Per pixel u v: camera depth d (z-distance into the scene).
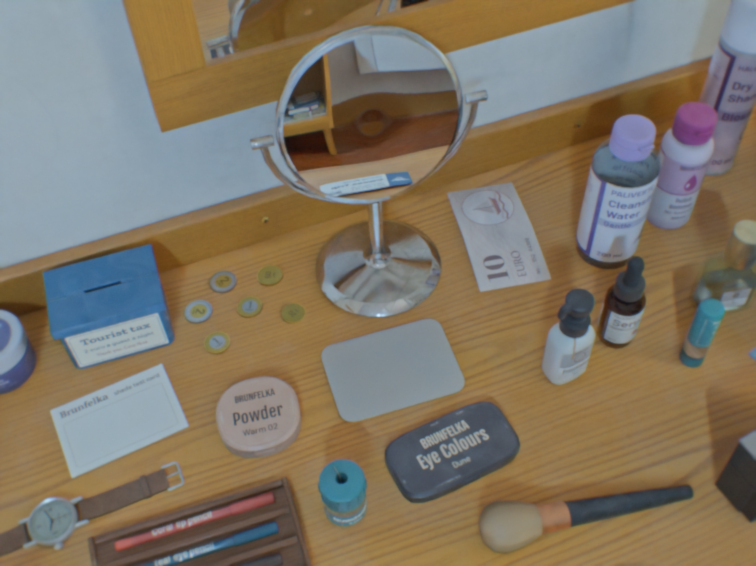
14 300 0.816
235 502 0.697
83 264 0.786
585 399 0.754
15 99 0.686
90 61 0.685
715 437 0.727
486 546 0.680
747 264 0.744
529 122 0.889
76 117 0.717
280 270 0.852
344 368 0.779
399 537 0.688
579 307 0.688
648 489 0.689
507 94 0.873
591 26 0.846
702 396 0.751
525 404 0.754
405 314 0.817
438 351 0.786
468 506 0.700
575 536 0.682
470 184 0.914
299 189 0.741
